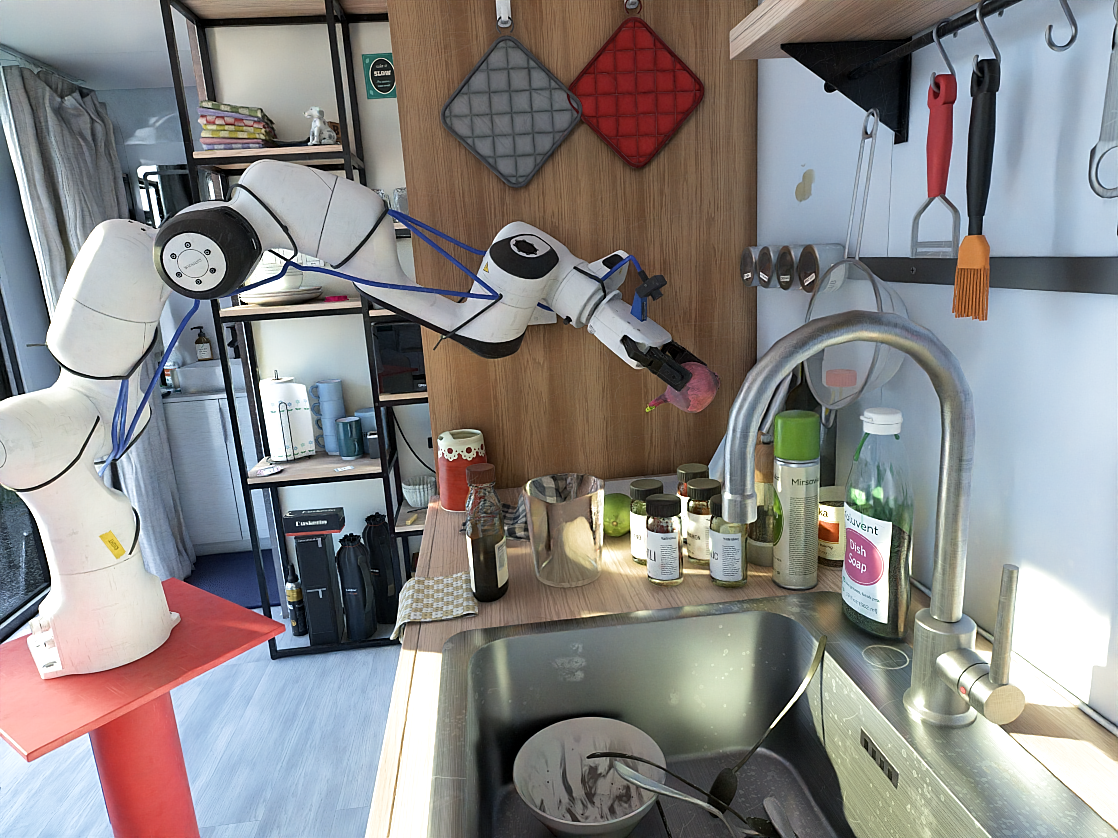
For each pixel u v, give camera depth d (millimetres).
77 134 2787
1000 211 654
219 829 1760
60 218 2773
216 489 3408
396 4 1083
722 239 1214
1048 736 573
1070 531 605
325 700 2257
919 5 655
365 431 2564
